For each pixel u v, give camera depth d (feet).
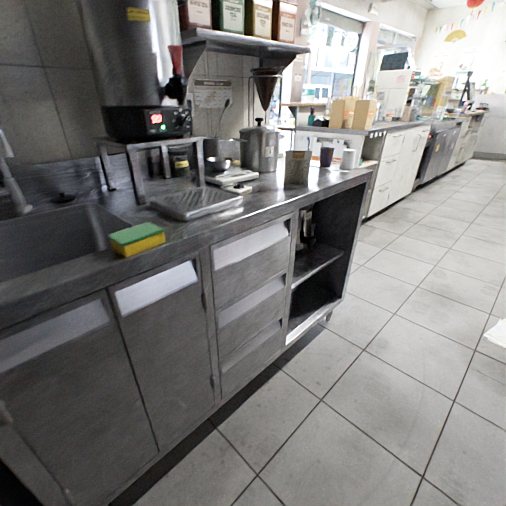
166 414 2.655
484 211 10.322
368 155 8.398
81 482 2.213
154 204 2.540
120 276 1.790
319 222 4.769
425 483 3.076
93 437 2.129
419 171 11.654
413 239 8.349
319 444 3.433
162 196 2.690
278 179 3.490
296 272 4.073
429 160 11.633
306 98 17.661
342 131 7.419
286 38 3.834
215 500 2.965
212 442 3.466
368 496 2.981
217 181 3.207
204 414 3.149
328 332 5.072
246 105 4.424
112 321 1.873
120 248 1.783
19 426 1.690
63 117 2.876
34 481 1.906
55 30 2.600
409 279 6.520
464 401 3.899
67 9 2.604
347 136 7.373
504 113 18.022
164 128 2.483
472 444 3.416
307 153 2.991
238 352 3.240
